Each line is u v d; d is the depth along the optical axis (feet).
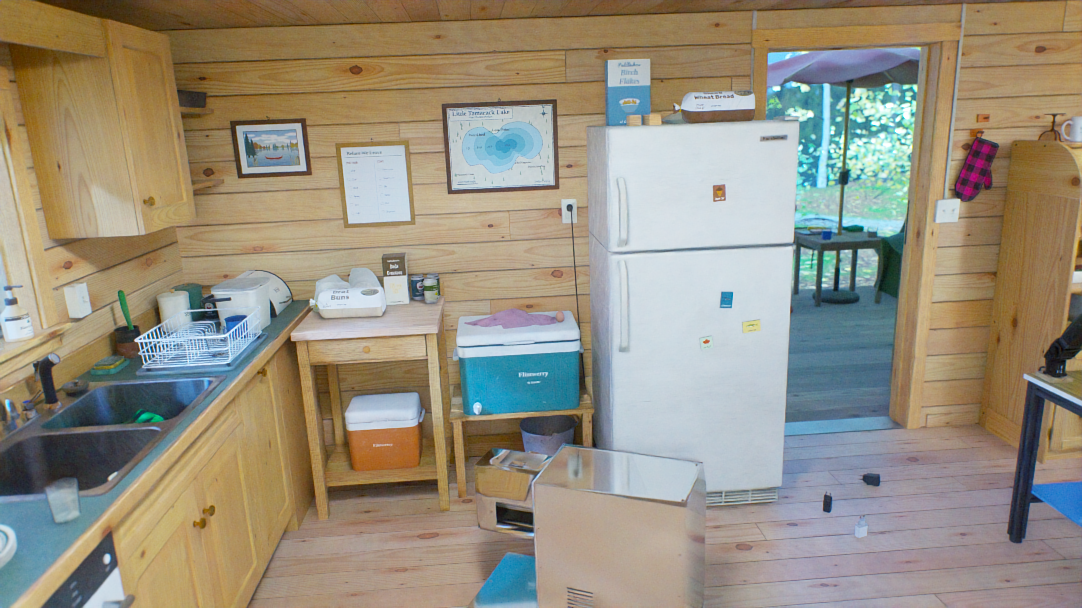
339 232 11.496
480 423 12.452
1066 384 8.688
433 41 10.893
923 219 12.109
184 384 8.121
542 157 11.395
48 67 7.625
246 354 8.834
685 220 9.416
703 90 11.334
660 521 7.095
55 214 7.993
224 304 9.728
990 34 11.477
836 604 8.470
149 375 8.309
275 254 11.514
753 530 10.034
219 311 9.775
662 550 7.166
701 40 11.148
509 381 10.764
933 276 12.291
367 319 10.486
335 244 11.538
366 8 9.454
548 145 11.356
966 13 11.314
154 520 6.249
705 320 9.770
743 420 10.171
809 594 8.664
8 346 7.241
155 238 10.608
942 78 11.484
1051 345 8.761
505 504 8.212
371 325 10.160
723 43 11.186
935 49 11.538
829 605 8.458
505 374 10.730
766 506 10.629
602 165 9.739
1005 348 12.246
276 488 9.610
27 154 7.772
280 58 10.809
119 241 9.583
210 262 11.476
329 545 10.093
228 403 8.087
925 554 9.342
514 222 11.643
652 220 9.387
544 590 7.832
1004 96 11.678
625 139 9.110
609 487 7.389
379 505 11.105
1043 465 11.489
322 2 8.871
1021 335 11.854
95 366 8.414
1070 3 11.383
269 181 11.233
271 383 9.659
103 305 9.108
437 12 10.039
